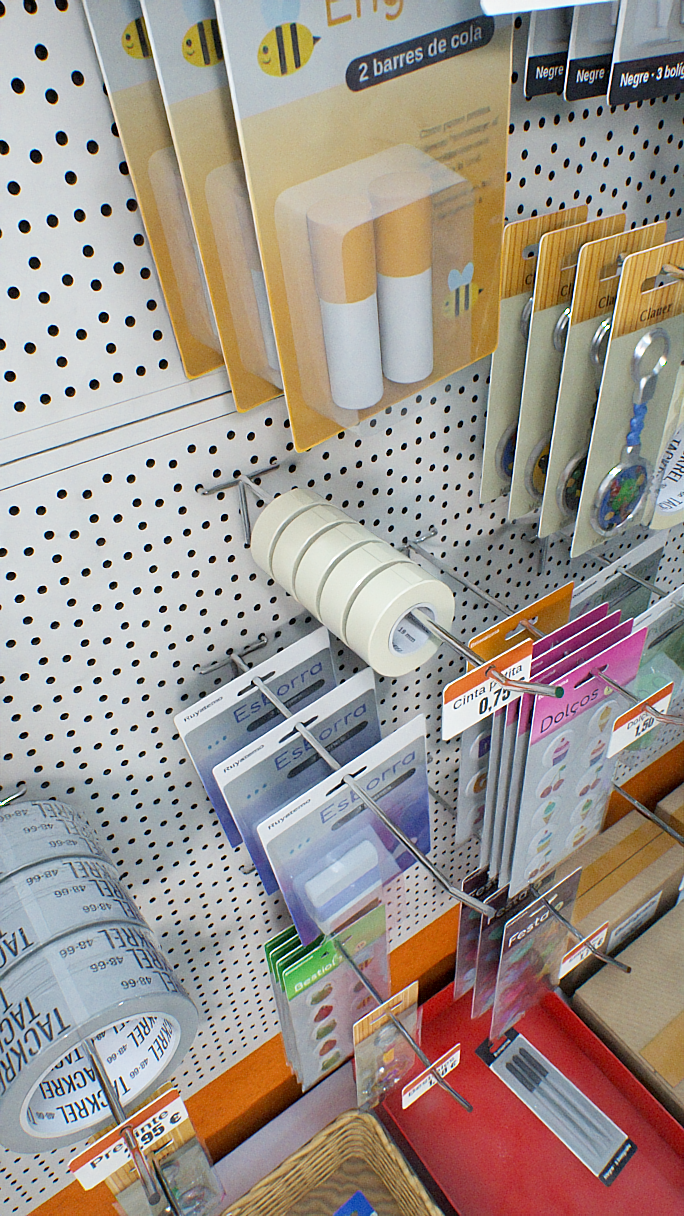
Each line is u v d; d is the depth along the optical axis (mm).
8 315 366
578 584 772
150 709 533
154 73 323
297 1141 982
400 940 929
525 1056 1026
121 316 396
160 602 495
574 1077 1013
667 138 552
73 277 375
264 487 498
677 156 566
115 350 403
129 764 546
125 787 555
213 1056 808
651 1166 935
